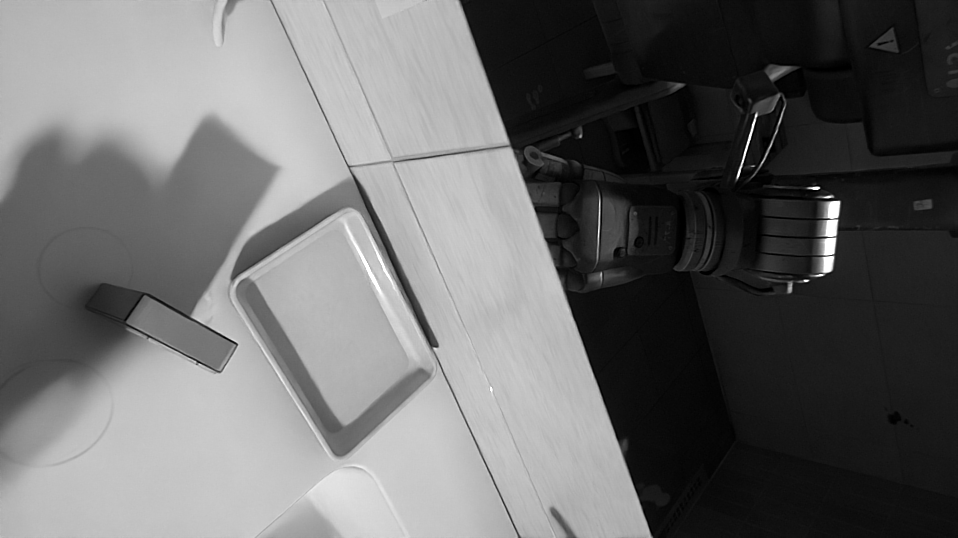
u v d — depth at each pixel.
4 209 0.380
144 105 0.426
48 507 0.400
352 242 0.526
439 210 0.476
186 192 0.445
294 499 0.507
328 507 0.644
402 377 0.565
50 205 0.394
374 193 0.526
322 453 0.522
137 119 0.424
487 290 0.488
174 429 0.446
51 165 0.394
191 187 0.447
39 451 0.396
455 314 0.539
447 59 0.393
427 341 0.588
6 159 0.379
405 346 0.565
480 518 0.639
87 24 0.404
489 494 0.646
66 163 0.399
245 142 0.471
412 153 0.466
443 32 0.384
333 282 0.518
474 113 0.402
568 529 0.599
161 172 0.434
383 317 0.550
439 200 0.470
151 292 0.433
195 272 0.451
